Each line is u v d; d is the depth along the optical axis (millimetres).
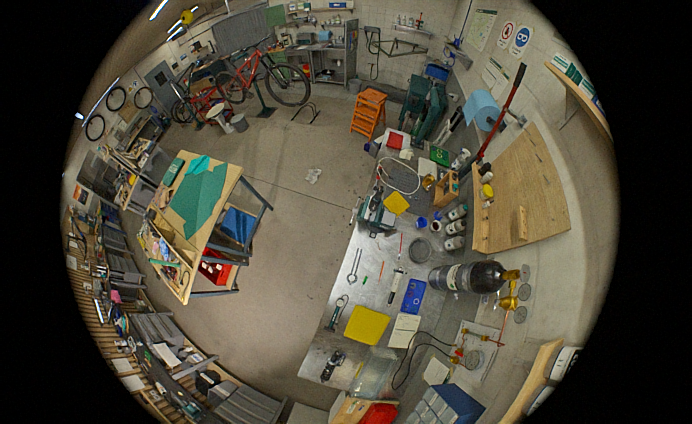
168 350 651
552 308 140
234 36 2222
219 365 1149
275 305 1548
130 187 1130
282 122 2560
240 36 2264
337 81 2890
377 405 484
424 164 1107
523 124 402
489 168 627
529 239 324
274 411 724
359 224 957
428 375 501
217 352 1232
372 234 913
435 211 980
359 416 466
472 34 715
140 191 1476
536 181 325
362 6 1491
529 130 348
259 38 2383
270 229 1871
